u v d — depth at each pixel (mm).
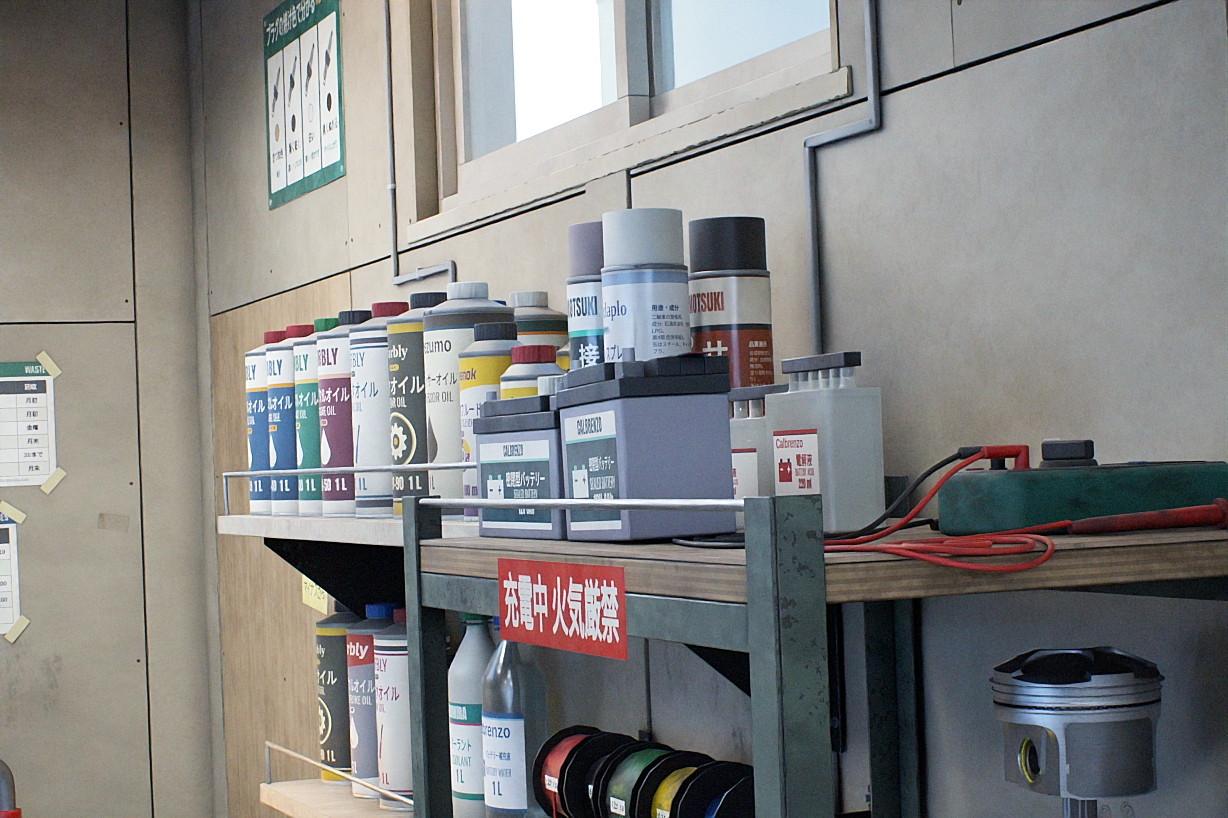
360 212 3018
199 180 3903
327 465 2417
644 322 1703
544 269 2399
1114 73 1452
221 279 3780
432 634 1575
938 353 1664
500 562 1397
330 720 2743
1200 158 1372
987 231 1598
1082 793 1229
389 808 2516
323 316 3200
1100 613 1483
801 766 1051
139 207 3928
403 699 2509
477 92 2786
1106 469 1238
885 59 1723
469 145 2780
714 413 1332
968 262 1622
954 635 1653
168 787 3912
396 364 2209
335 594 2725
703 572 1125
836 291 1806
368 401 2304
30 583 3838
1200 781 1388
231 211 3702
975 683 1628
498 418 1522
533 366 1939
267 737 3570
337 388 2407
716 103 2067
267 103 3457
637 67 2310
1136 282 1437
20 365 3842
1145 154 1424
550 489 1443
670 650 2124
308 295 3272
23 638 3830
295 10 3293
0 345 3833
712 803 1816
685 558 1145
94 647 3875
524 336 2229
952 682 1657
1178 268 1396
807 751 1053
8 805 3336
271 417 2622
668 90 2322
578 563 1279
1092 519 1184
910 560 1081
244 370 3644
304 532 2392
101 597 3883
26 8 3868
